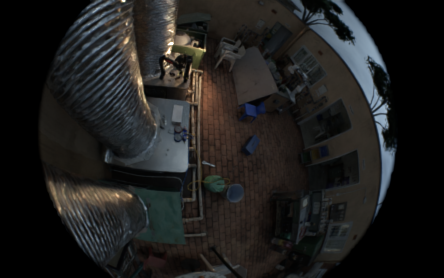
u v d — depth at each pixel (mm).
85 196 219
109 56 270
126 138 783
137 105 734
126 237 399
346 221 870
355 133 1492
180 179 1812
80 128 597
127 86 510
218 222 1734
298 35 3030
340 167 3255
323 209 1255
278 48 4098
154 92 1671
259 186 2297
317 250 1012
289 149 3071
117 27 204
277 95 2500
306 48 2874
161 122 1400
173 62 1397
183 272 957
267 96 2507
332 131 4186
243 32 3541
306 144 3600
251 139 2428
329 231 1275
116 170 1408
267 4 2104
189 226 1539
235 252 1516
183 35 2046
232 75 3237
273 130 3048
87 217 142
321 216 1219
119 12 148
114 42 248
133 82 567
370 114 918
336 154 2092
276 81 2610
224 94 2830
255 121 2892
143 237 819
